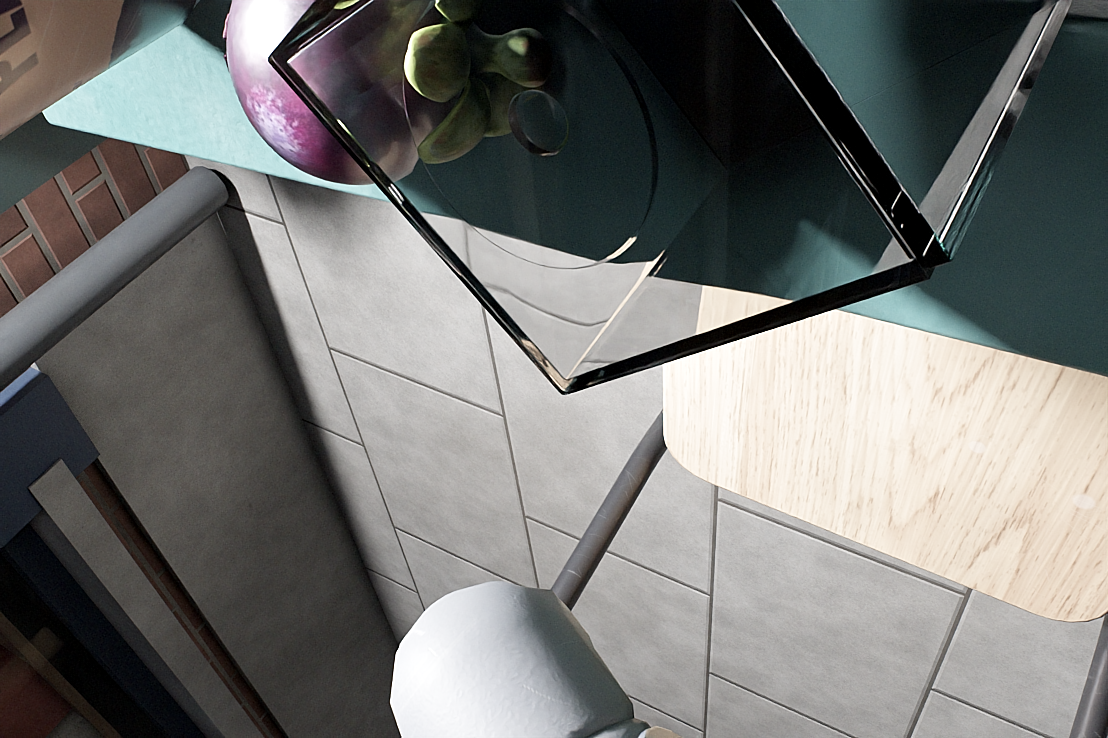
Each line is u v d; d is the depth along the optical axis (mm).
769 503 761
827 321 606
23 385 1561
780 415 686
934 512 672
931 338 573
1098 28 166
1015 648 1474
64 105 360
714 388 702
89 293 1515
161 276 1737
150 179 1679
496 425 1803
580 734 75
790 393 666
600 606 2088
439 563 2372
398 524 2339
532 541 2044
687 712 2233
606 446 1667
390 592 2684
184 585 2047
